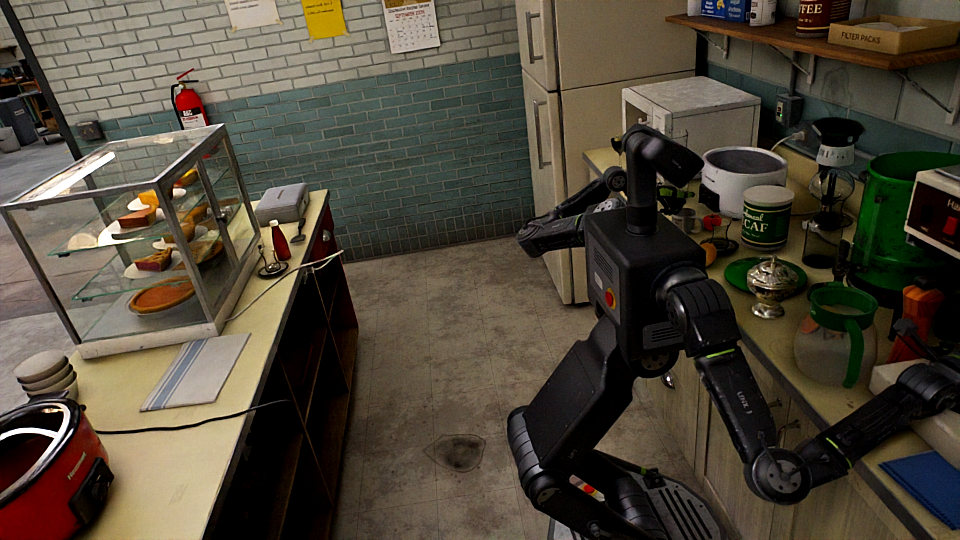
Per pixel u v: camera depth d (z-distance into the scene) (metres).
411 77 3.685
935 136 1.571
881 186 1.238
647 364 1.303
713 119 2.198
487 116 3.833
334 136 3.815
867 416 0.995
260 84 3.633
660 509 1.805
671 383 2.139
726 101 2.197
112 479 1.261
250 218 2.242
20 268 5.092
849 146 1.493
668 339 1.252
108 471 1.252
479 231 4.207
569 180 2.945
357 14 3.492
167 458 1.341
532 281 3.642
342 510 2.293
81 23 3.405
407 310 3.550
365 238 4.162
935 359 1.027
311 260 2.445
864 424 0.994
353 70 3.636
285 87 3.652
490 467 2.379
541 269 3.759
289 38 3.523
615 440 2.410
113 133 3.696
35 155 9.410
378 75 3.667
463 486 2.313
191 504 1.209
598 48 2.662
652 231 1.260
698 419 1.945
